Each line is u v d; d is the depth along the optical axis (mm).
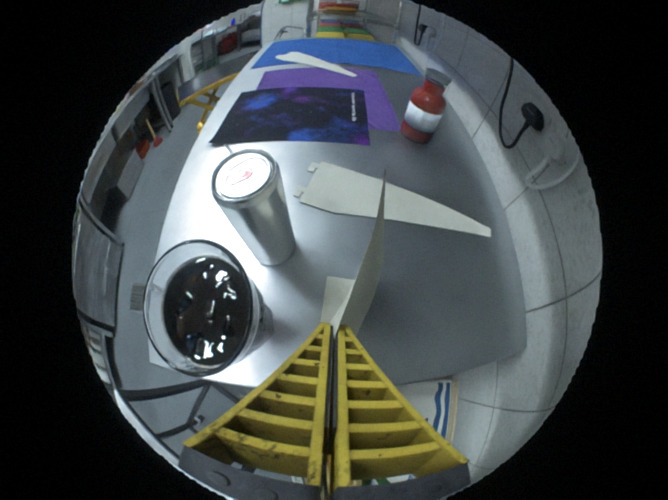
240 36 2379
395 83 470
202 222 298
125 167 1120
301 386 56
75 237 408
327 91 424
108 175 1119
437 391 373
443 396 352
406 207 323
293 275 282
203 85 892
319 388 53
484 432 298
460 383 468
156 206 1294
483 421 322
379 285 285
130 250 1164
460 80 390
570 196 169
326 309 270
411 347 260
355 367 64
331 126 377
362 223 313
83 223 544
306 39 610
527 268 297
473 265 303
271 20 1001
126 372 850
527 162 265
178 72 1217
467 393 425
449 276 295
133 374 865
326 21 1003
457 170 367
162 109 1276
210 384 795
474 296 287
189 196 313
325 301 273
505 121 291
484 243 318
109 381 574
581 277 152
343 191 325
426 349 260
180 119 1661
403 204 325
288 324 262
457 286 291
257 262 284
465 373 456
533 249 281
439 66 460
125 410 171
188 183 321
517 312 282
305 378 57
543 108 147
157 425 747
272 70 469
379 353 256
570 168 140
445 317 275
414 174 351
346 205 317
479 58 260
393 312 274
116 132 722
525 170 276
